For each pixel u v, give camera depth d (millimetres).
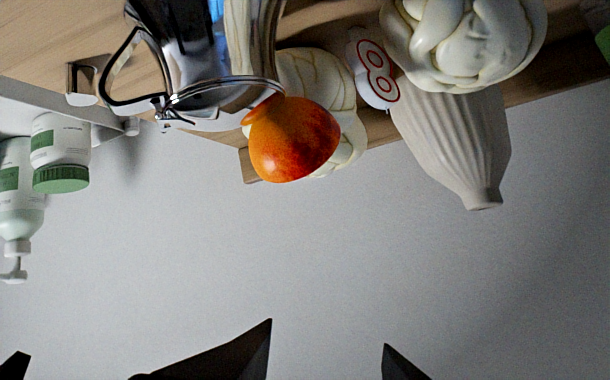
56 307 875
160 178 845
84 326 828
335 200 670
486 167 466
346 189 667
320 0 427
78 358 813
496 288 542
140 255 814
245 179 736
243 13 358
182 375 143
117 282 821
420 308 575
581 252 514
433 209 602
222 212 758
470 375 529
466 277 560
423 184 617
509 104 581
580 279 507
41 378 840
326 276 644
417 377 168
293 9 435
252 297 688
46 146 723
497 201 464
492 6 354
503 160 472
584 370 483
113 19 410
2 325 932
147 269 798
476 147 466
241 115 352
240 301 695
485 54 364
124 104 363
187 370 147
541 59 577
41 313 889
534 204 549
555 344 501
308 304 644
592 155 535
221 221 754
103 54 458
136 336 767
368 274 617
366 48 463
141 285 794
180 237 784
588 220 519
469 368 532
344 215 657
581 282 506
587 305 497
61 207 952
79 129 749
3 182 784
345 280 629
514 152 576
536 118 575
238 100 340
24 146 811
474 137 468
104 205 894
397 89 456
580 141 545
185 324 729
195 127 367
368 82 434
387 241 618
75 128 745
